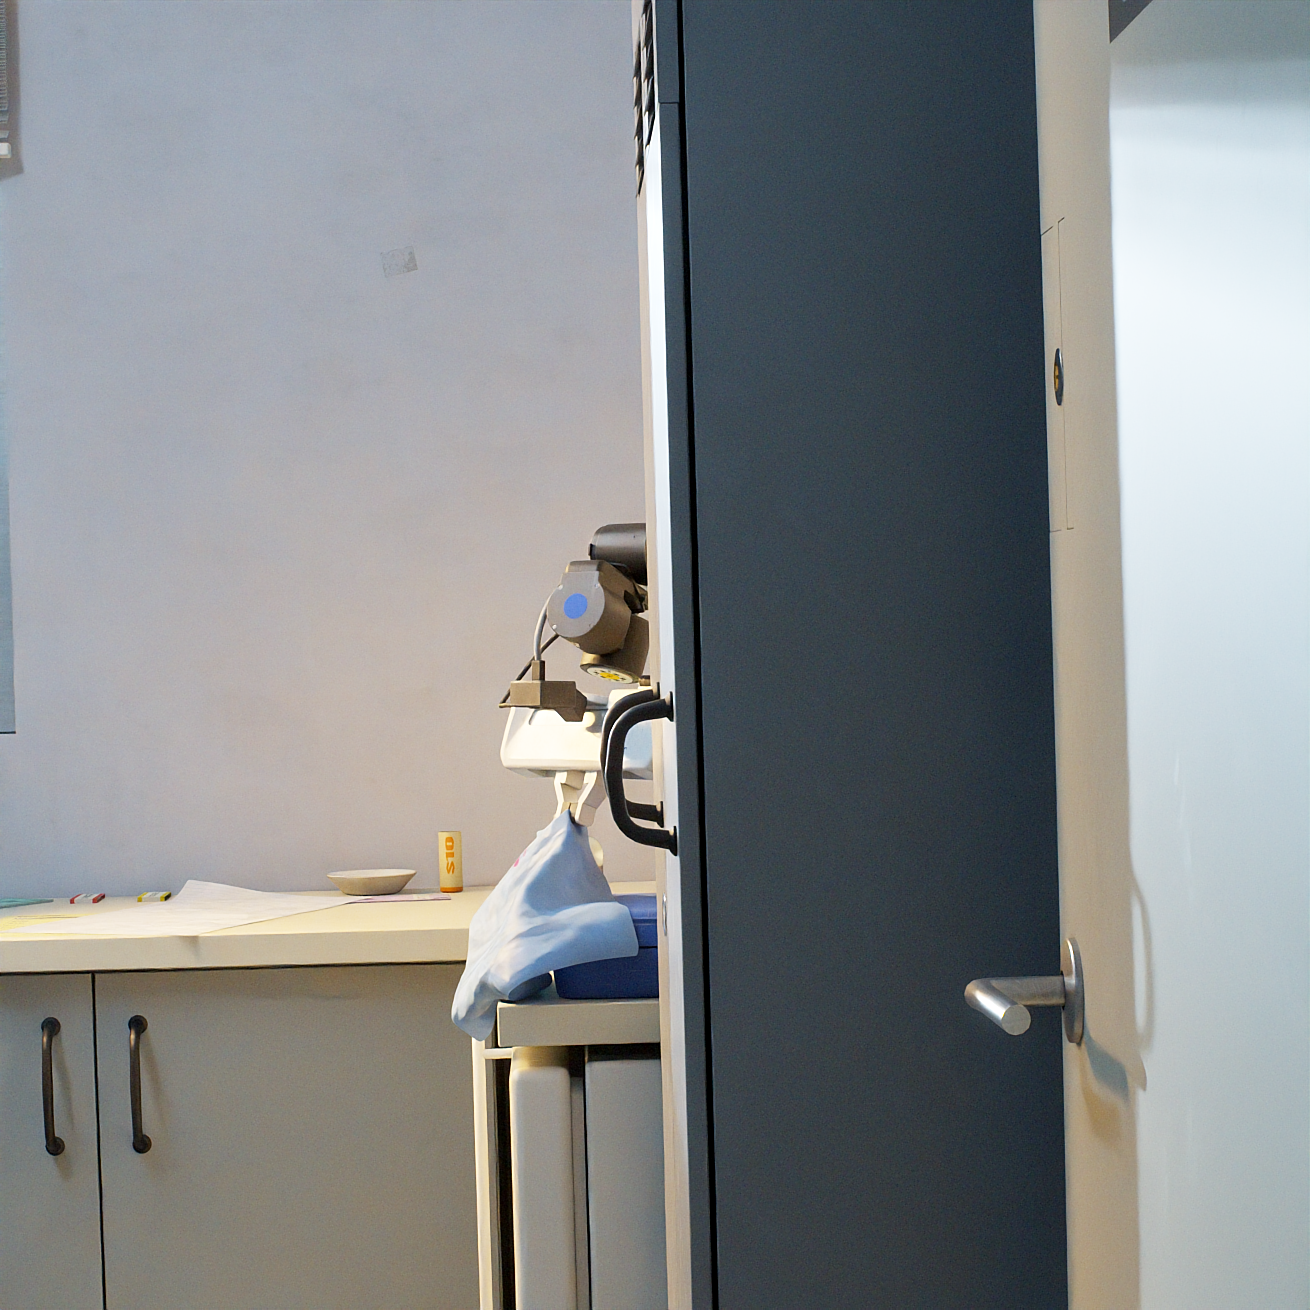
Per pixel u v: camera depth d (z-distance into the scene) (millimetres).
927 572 2315
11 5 4253
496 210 4268
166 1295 3745
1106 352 1884
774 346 2312
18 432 4259
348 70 4263
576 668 4276
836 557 2314
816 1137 2317
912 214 2313
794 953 2316
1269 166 1441
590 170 4270
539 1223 2969
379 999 3747
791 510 2313
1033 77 2314
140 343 4261
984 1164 2320
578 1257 2982
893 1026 2317
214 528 4265
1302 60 1370
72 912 4037
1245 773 1532
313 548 4268
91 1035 3740
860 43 2311
